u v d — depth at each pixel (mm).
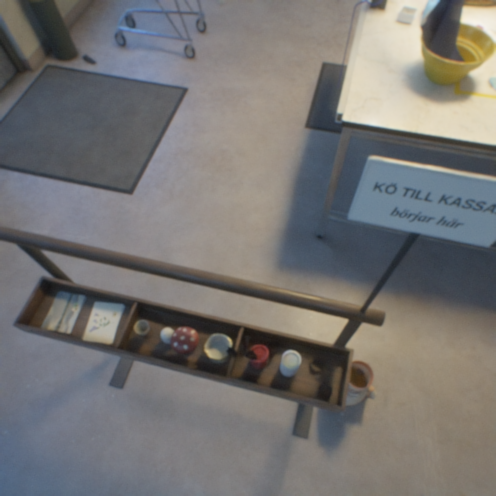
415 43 1565
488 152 1341
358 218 537
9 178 2315
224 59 2846
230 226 2137
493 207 453
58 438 1633
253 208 2194
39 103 2620
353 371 1668
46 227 2145
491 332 1840
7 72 2682
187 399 1705
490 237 502
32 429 1651
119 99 2636
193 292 1949
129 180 2293
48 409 1689
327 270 2003
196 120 2541
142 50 2902
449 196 455
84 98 2642
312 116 2544
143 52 2891
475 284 1960
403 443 1614
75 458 1596
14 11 2517
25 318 1075
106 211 2194
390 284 1963
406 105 1392
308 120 2531
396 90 1431
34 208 2208
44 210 2201
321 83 2702
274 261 2030
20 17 2574
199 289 1956
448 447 1606
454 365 1767
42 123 2529
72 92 2672
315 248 2066
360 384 1655
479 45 1398
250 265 2019
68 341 1050
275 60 2836
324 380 1017
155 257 2047
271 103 2615
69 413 1680
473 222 485
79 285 1099
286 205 2203
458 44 1435
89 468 1579
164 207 2203
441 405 1685
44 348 1818
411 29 1610
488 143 1301
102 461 1591
